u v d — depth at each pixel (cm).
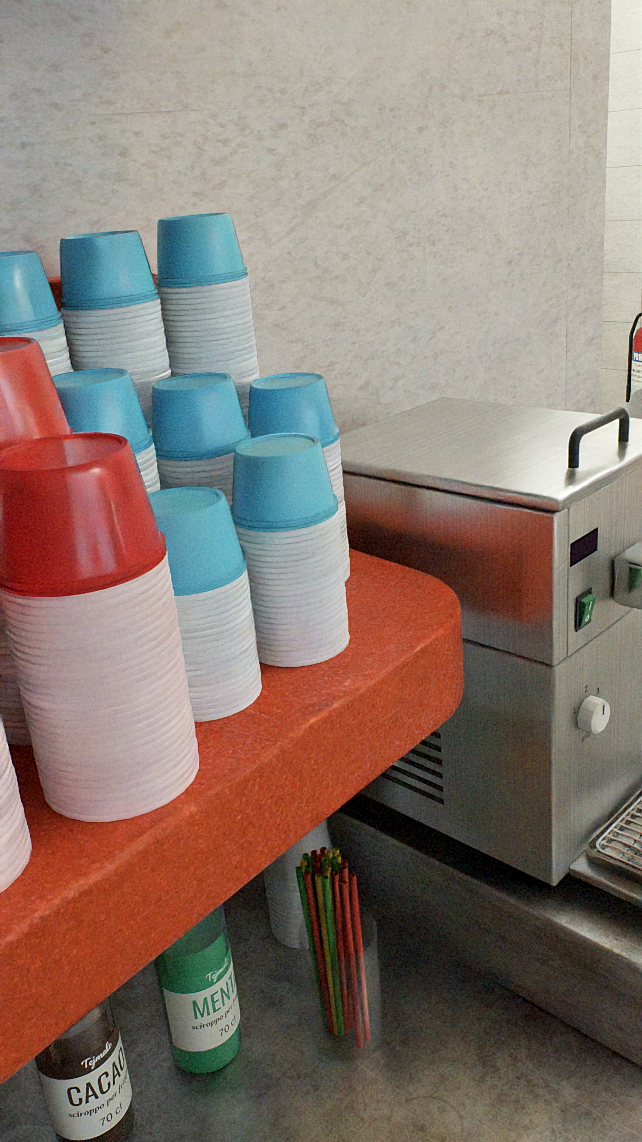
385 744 73.7
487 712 94.4
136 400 70.2
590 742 95.3
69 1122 87.1
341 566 73.6
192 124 94.9
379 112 112.5
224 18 95.1
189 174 95.8
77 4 84.3
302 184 106.4
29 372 60.1
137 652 55.2
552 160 138.9
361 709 70.4
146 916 57.7
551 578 83.9
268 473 68.7
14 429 59.7
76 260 77.2
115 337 78.7
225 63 96.2
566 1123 89.0
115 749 56.4
